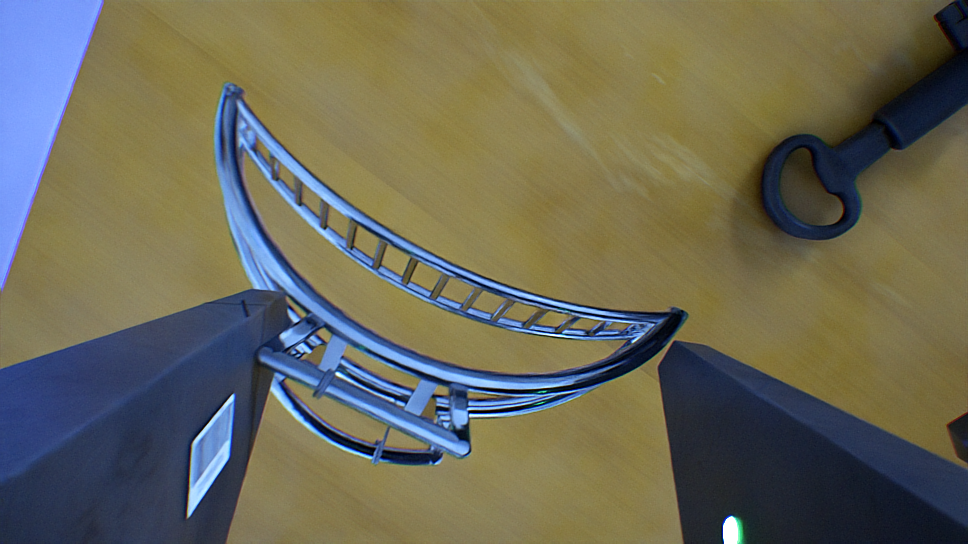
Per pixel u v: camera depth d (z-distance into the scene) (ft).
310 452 1.115
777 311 1.128
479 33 1.039
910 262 1.131
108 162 1.033
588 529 1.162
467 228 1.079
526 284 1.097
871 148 1.040
